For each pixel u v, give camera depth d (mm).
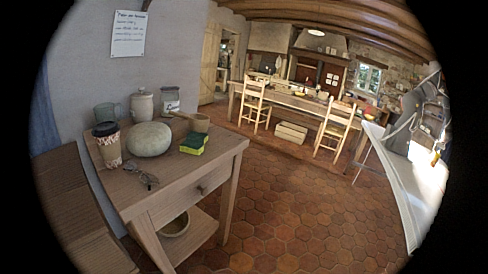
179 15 693
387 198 1425
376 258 737
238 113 3666
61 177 244
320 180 1747
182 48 811
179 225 809
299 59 4619
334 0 1803
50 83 296
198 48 906
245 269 785
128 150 412
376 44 2744
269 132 2889
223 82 6360
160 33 658
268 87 2688
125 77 604
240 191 1467
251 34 4490
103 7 359
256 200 1390
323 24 3084
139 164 394
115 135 327
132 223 288
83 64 405
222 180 612
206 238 786
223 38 5883
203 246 903
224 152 527
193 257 812
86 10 302
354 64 3752
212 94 4083
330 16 2462
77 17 284
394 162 663
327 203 1402
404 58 2631
